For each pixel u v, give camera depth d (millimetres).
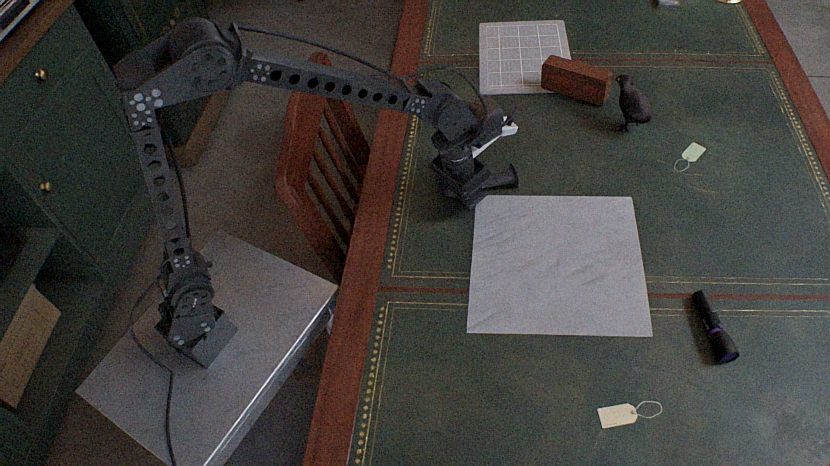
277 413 1437
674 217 1049
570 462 801
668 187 1095
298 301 1047
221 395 945
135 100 625
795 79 1259
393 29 2915
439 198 1135
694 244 1008
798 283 935
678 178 1107
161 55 683
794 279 941
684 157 1138
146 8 2036
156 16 2102
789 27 2648
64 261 1854
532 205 1099
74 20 1721
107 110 1922
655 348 894
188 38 637
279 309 1041
